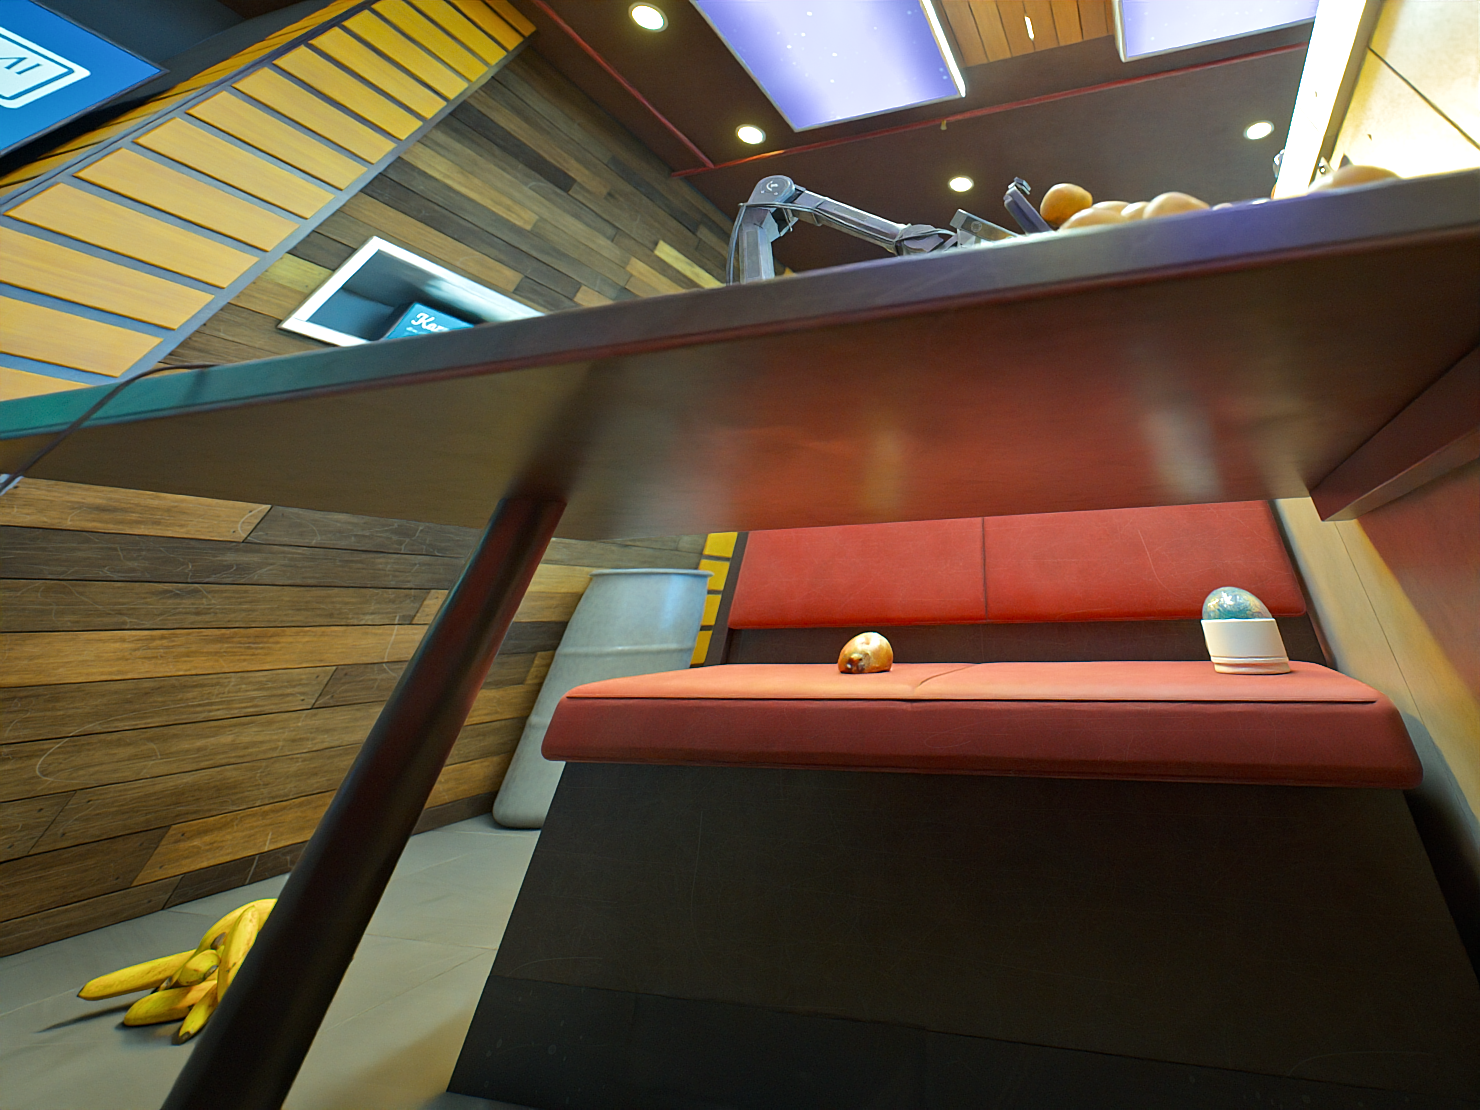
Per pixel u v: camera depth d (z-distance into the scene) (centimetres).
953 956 69.7
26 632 115.0
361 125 180.5
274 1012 42.3
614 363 33.6
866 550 135.2
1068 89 287.8
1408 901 64.0
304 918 45.2
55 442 38.2
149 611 128.9
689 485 64.3
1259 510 120.8
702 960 74.8
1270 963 63.5
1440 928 62.3
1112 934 67.7
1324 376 38.1
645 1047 70.8
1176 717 74.8
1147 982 64.7
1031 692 81.2
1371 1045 58.5
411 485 61.1
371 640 163.1
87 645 120.7
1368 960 62.1
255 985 42.8
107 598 124.2
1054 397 40.7
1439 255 25.1
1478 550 48.4
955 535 132.4
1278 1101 57.6
